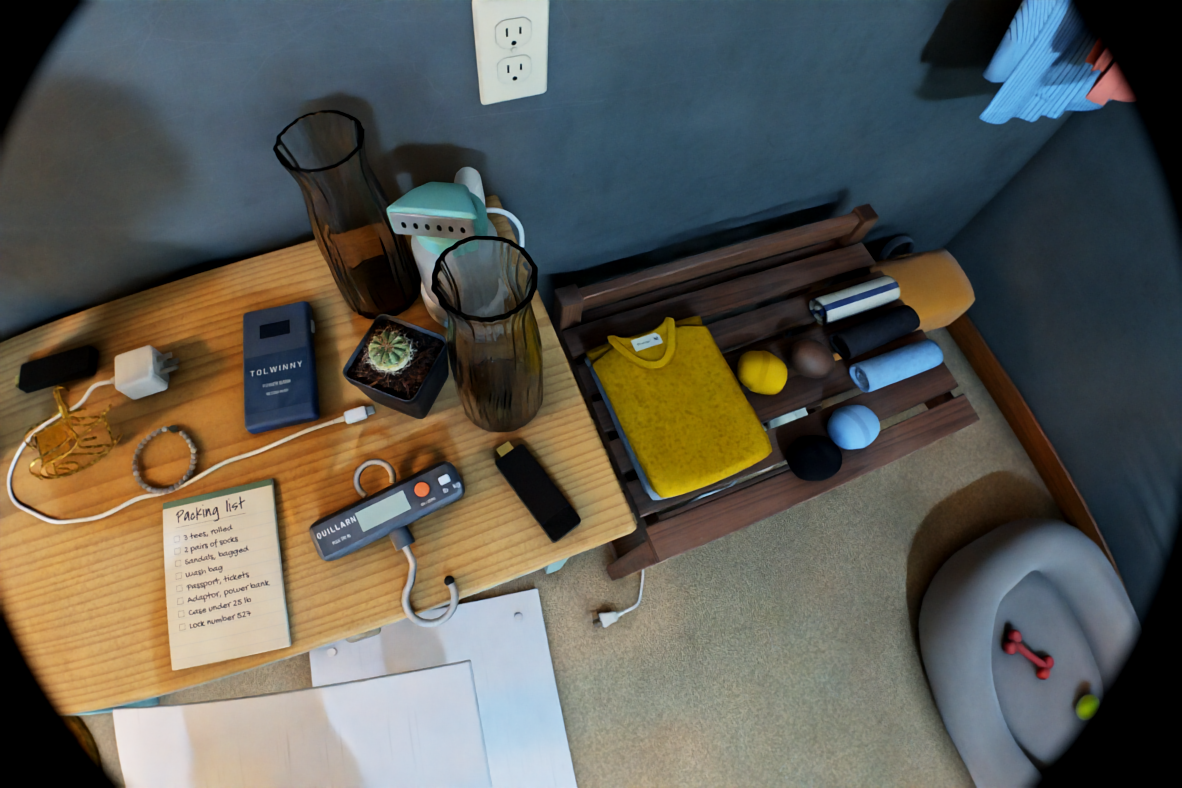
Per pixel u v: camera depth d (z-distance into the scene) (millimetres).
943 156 977
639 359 804
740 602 1167
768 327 885
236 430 491
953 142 941
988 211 1282
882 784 1015
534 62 508
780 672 1109
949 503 1292
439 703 441
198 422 491
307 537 456
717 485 766
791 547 1225
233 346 527
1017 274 1260
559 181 680
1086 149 992
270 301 552
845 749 1045
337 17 405
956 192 1149
